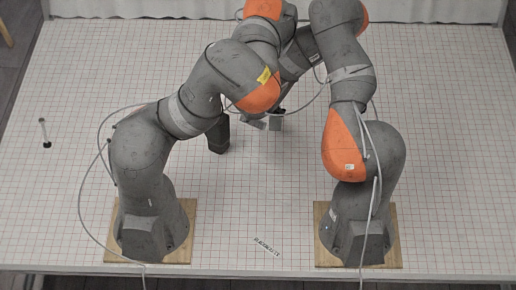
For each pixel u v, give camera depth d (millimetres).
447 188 2848
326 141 2399
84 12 3542
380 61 3346
